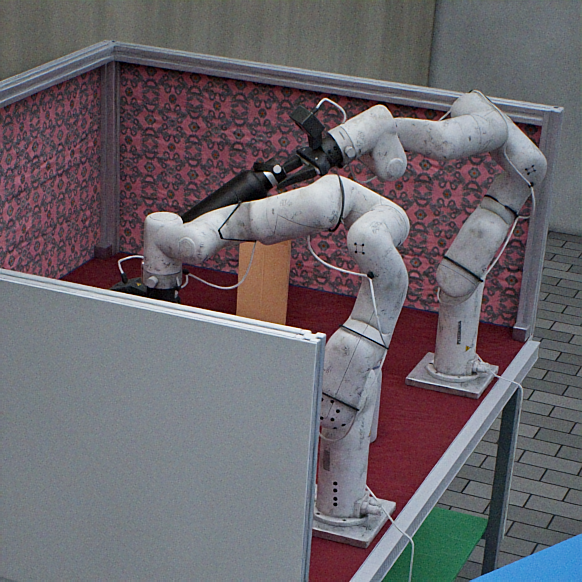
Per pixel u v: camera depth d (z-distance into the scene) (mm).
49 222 4194
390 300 2940
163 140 4331
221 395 2615
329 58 6097
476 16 7133
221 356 2584
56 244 4257
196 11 4943
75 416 2742
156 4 4687
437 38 7242
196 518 2737
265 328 2553
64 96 4120
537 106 3901
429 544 4290
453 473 3505
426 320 4198
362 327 2949
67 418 2750
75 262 4381
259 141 4228
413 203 4140
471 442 3608
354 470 3124
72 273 4361
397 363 3937
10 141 3921
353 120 3284
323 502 3169
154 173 4383
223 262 4419
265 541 2704
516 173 3520
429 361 3912
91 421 2734
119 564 2842
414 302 4256
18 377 2752
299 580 2711
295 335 2536
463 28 7178
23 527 2889
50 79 3970
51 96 4058
